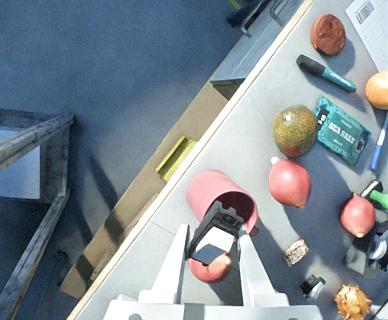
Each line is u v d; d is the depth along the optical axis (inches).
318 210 20.74
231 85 24.59
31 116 40.49
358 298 21.71
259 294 5.56
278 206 19.63
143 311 4.76
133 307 4.85
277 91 17.28
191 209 17.95
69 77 45.28
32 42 42.22
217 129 17.01
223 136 17.17
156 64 48.35
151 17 45.95
